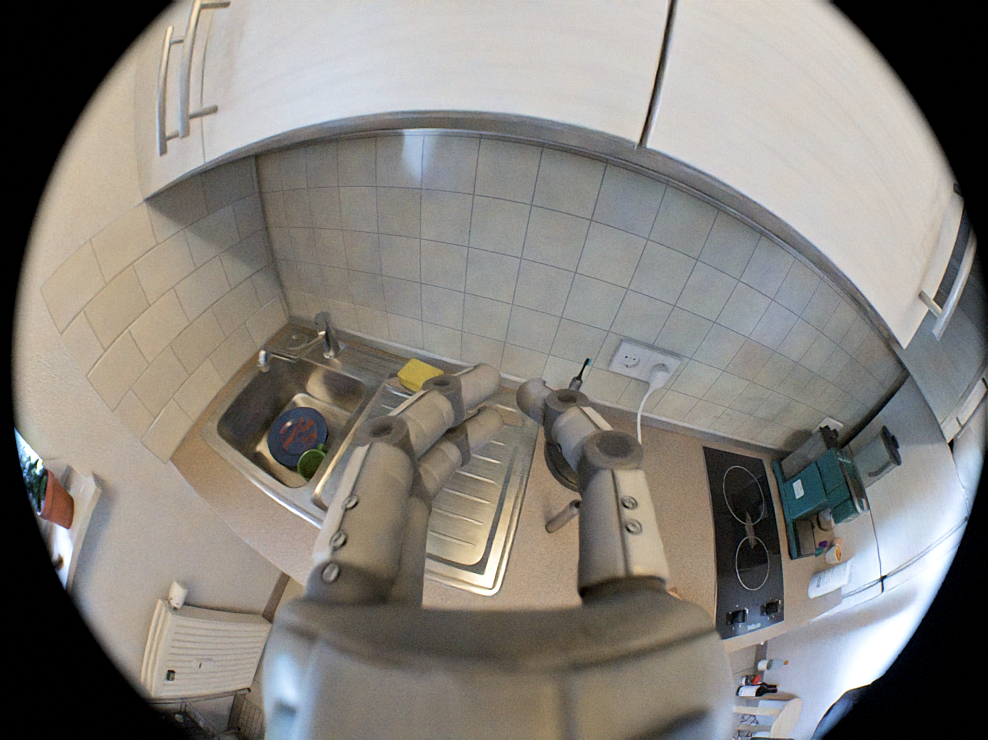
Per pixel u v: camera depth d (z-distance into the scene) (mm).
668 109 83
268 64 75
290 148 389
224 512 340
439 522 455
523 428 622
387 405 614
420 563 58
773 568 366
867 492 312
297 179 442
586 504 60
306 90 97
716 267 389
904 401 234
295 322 757
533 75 89
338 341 728
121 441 202
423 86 99
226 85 77
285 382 713
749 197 96
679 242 387
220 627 310
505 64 87
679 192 334
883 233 50
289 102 102
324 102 105
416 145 378
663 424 666
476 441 104
